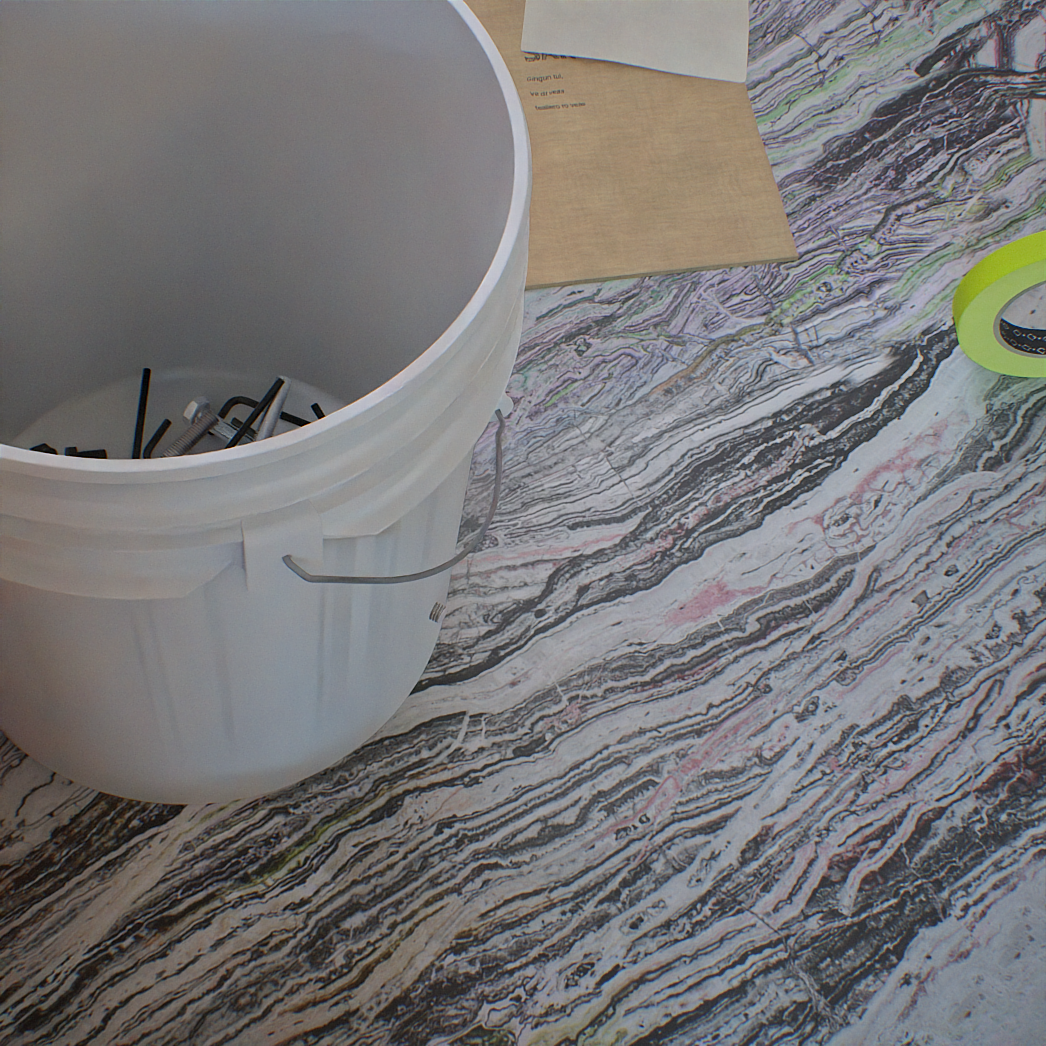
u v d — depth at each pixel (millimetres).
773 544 1113
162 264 1051
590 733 1043
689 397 1160
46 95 927
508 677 1056
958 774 1049
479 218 874
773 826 1025
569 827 1015
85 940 965
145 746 933
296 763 991
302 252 1032
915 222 1242
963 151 1275
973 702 1072
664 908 997
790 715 1059
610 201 1224
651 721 1050
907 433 1159
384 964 971
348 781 1018
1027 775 1052
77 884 979
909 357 1188
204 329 1102
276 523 743
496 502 907
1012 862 1026
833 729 1056
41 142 948
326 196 987
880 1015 979
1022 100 1302
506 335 798
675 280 1203
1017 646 1092
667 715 1052
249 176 994
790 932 997
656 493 1123
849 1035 973
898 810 1036
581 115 1256
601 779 1030
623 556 1100
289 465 724
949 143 1278
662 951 986
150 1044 942
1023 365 1176
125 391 1121
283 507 746
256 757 963
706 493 1126
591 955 982
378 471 759
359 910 984
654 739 1045
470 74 830
